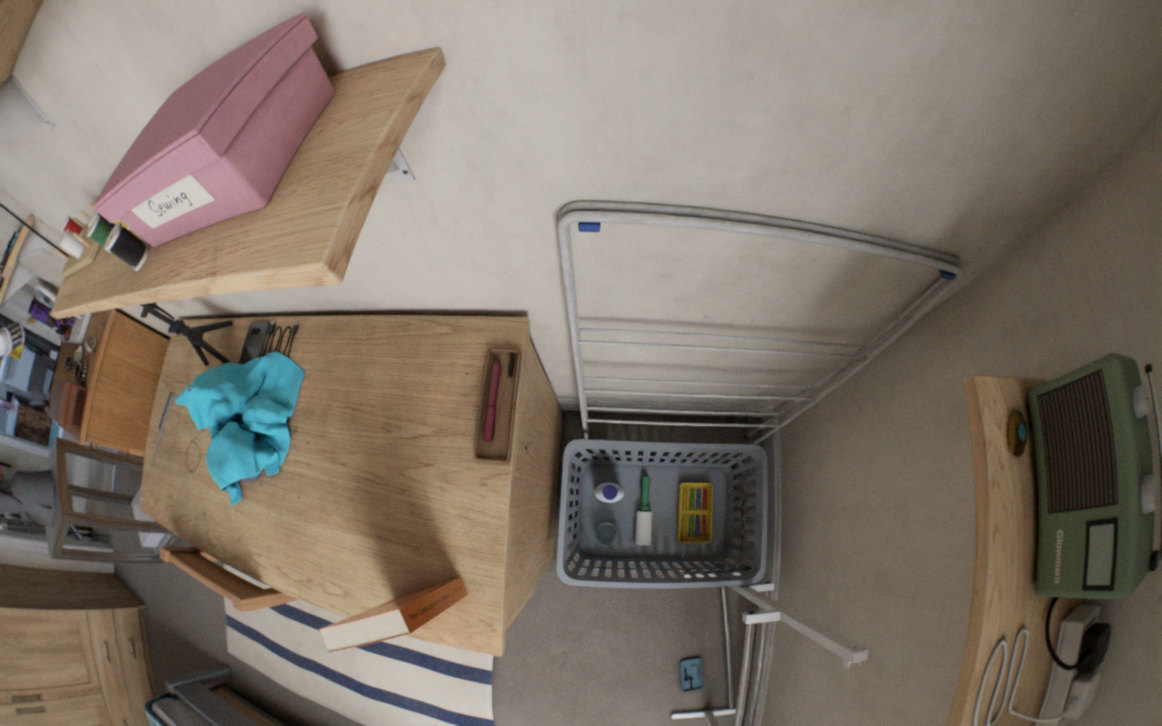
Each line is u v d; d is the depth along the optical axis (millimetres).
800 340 643
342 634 313
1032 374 302
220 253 160
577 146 326
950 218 322
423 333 642
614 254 494
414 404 602
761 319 639
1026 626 151
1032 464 202
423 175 358
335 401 604
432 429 589
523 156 339
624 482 1264
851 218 370
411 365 624
